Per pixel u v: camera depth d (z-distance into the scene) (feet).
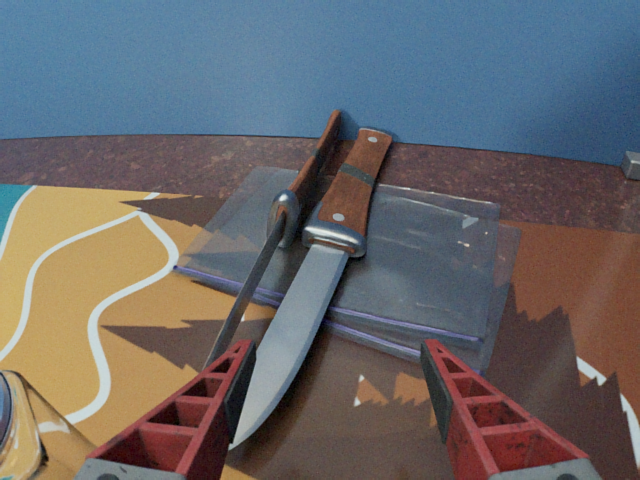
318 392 0.641
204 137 1.273
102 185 1.121
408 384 0.641
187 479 0.234
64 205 1.057
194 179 1.105
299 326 0.669
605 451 0.509
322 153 0.996
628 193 0.967
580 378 0.610
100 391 0.644
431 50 0.990
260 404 0.564
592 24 0.839
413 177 1.053
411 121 1.128
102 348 0.712
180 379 0.665
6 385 0.309
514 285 0.772
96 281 0.839
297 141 1.214
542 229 0.881
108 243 0.928
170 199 1.038
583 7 0.820
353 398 0.630
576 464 0.223
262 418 0.550
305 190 0.879
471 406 0.320
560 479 0.210
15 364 0.677
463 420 0.296
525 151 1.108
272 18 1.011
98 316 0.768
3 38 1.154
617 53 0.864
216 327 0.744
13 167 1.271
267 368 0.609
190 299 0.795
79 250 0.916
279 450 0.572
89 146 1.310
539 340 0.676
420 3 0.919
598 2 0.801
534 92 0.995
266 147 1.200
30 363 0.681
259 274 0.722
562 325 0.693
